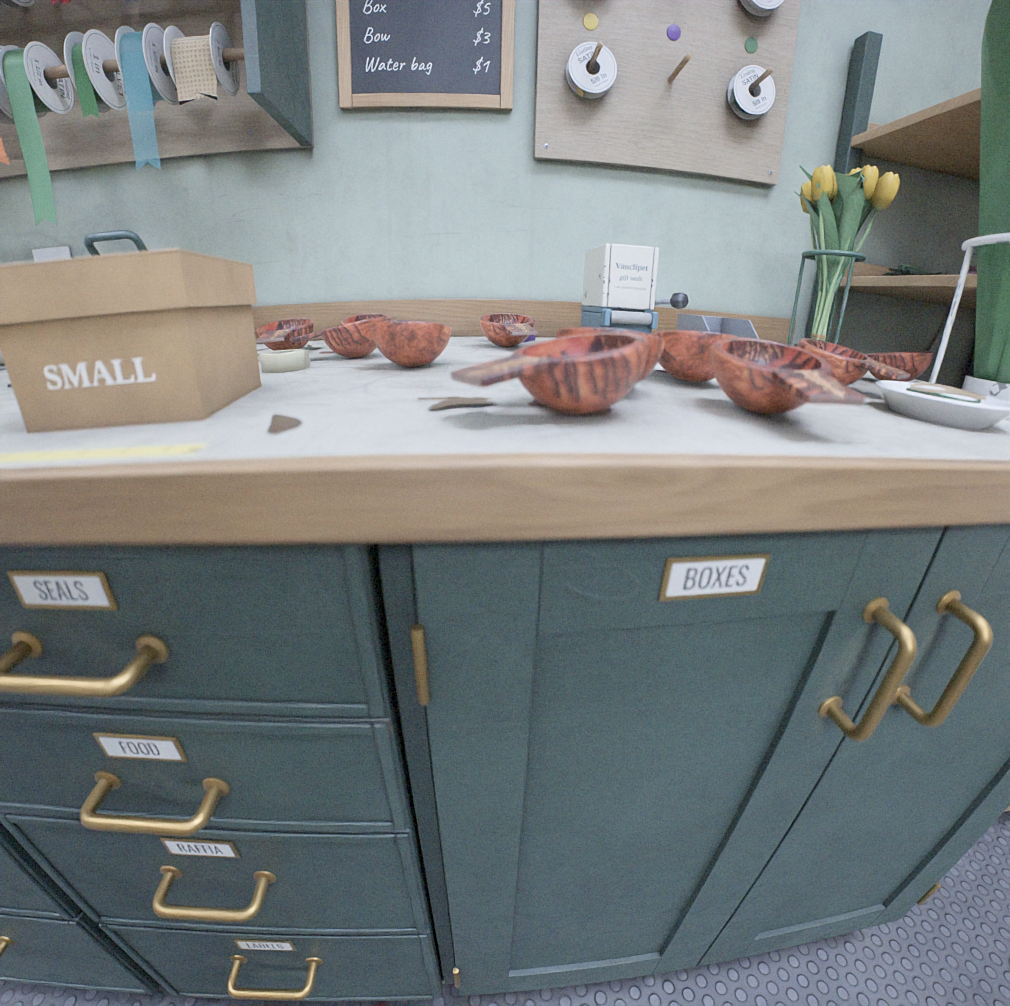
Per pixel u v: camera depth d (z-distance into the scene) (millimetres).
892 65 703
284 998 434
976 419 300
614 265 614
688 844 421
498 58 675
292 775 320
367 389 353
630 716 327
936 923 667
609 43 667
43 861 360
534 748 333
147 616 254
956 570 290
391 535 208
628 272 619
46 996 554
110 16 586
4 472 184
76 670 268
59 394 245
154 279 229
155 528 197
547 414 279
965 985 581
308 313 827
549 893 441
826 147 764
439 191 768
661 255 838
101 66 513
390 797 331
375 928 438
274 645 268
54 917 409
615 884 445
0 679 221
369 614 260
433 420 262
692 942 530
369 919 429
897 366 504
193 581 246
